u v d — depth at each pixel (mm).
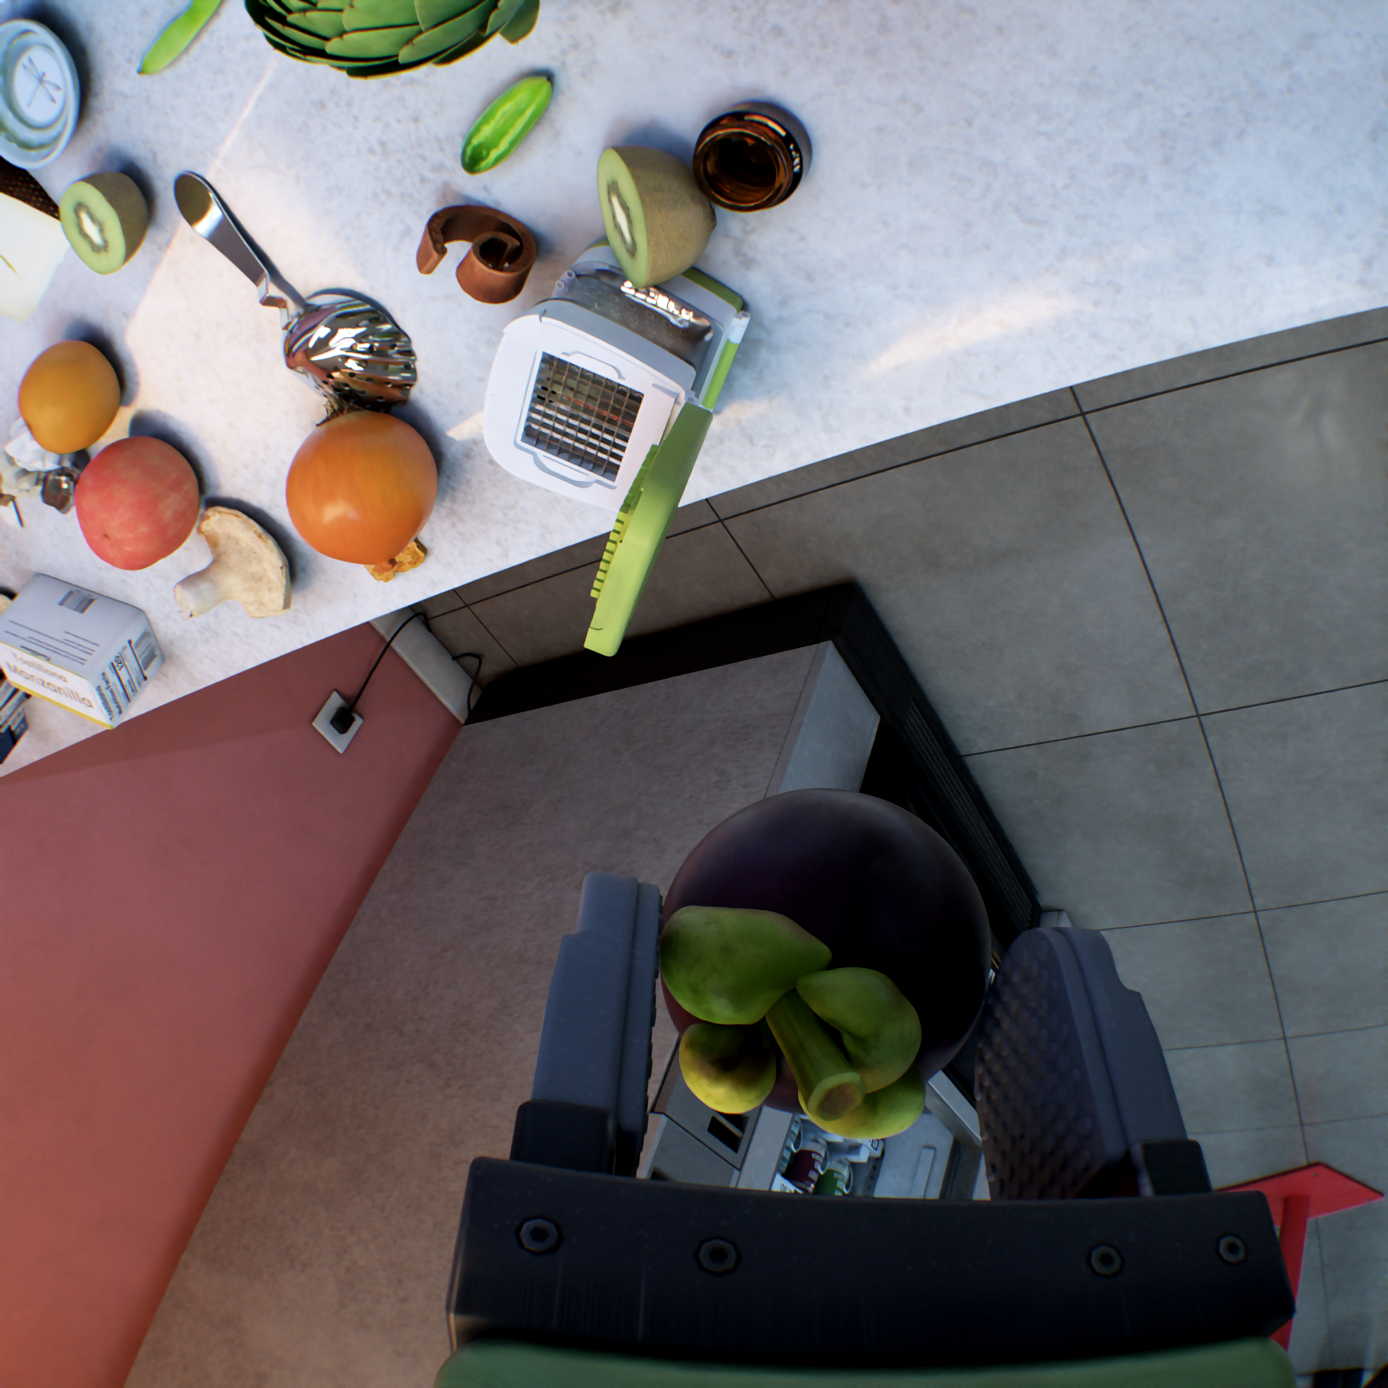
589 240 424
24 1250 1195
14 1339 1120
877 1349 89
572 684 1934
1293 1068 2372
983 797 1977
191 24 368
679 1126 1144
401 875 1790
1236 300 350
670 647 1835
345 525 491
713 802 1469
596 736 1760
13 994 1310
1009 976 166
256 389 546
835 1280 96
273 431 567
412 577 623
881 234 384
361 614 666
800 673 1573
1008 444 1420
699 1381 84
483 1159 102
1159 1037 2432
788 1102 173
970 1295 95
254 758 1765
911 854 171
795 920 165
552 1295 90
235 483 610
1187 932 2086
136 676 763
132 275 505
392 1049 1455
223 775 1708
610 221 392
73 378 519
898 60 328
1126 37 291
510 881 1598
